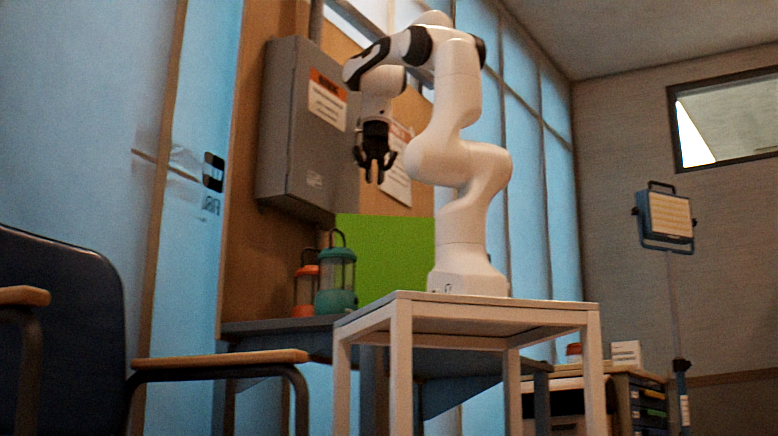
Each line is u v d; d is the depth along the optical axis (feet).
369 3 11.462
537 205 15.839
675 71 18.562
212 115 8.067
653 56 18.374
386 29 11.759
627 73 18.933
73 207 6.280
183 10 7.964
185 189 7.499
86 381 5.080
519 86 16.238
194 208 7.554
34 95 6.157
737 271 16.411
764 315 15.894
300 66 8.341
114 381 5.241
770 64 17.879
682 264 16.840
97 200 6.520
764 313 15.909
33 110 6.119
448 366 9.038
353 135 8.994
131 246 6.744
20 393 3.302
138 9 7.411
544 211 16.114
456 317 5.620
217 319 7.087
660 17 16.924
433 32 7.338
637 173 17.934
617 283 17.133
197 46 8.065
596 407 5.778
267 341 7.131
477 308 5.712
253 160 7.991
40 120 6.162
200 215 7.609
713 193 17.207
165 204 7.220
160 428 6.535
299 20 9.222
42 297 3.543
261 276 7.716
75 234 6.238
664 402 13.136
